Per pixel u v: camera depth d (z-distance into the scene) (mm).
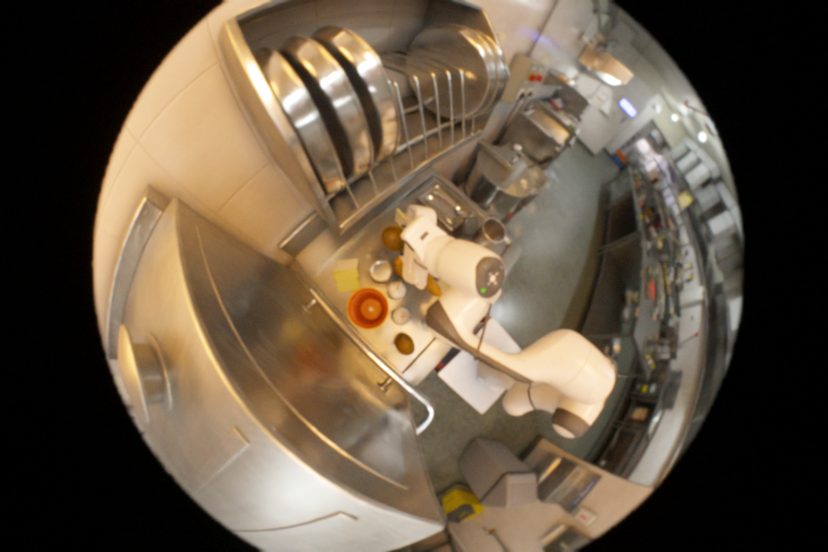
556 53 697
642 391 1242
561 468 622
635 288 1721
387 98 171
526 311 1719
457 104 371
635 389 1428
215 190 249
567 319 1770
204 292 136
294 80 96
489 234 858
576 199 2399
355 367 429
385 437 229
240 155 256
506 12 242
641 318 918
